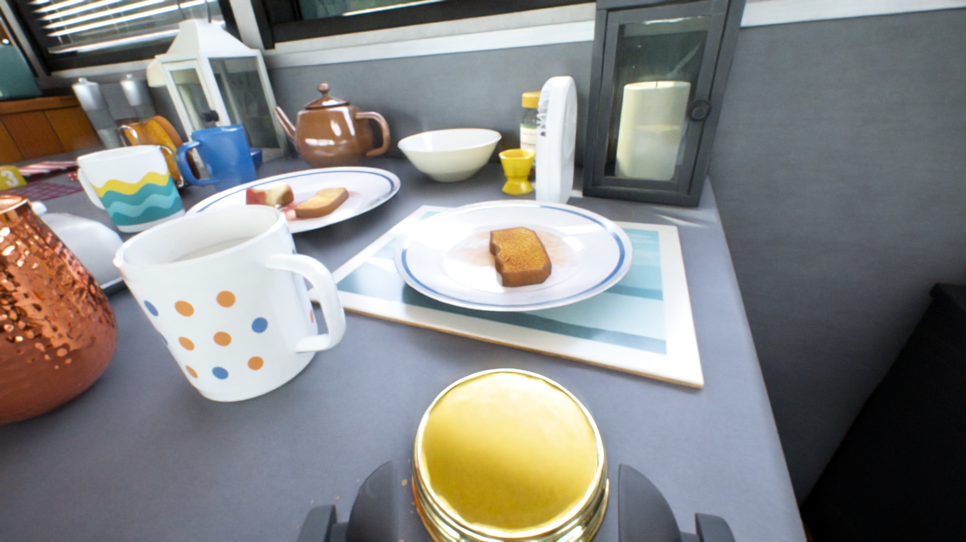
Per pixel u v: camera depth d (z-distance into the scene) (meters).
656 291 0.278
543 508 0.141
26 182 0.763
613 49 0.392
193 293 0.180
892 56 0.410
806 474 0.683
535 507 0.141
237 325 0.196
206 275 0.179
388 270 0.336
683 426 0.185
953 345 0.448
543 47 0.553
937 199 0.445
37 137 1.120
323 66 0.734
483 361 0.235
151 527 0.162
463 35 0.590
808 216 0.507
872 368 0.558
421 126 0.701
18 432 0.213
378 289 0.309
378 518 0.088
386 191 0.498
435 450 0.165
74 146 1.194
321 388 0.225
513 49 0.572
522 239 0.331
